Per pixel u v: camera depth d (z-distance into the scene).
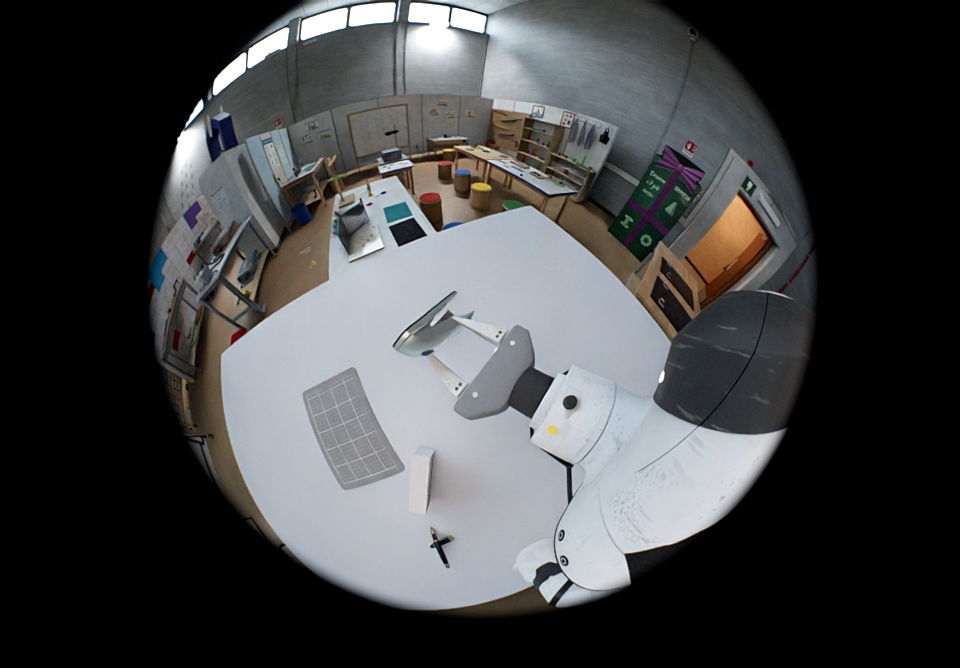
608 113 1.804
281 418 0.194
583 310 0.544
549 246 0.720
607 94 1.537
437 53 2.055
